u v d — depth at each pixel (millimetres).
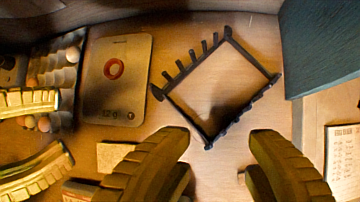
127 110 416
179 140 125
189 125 422
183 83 428
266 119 411
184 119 424
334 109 400
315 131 401
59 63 437
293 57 349
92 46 453
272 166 98
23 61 441
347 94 399
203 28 433
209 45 430
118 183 77
